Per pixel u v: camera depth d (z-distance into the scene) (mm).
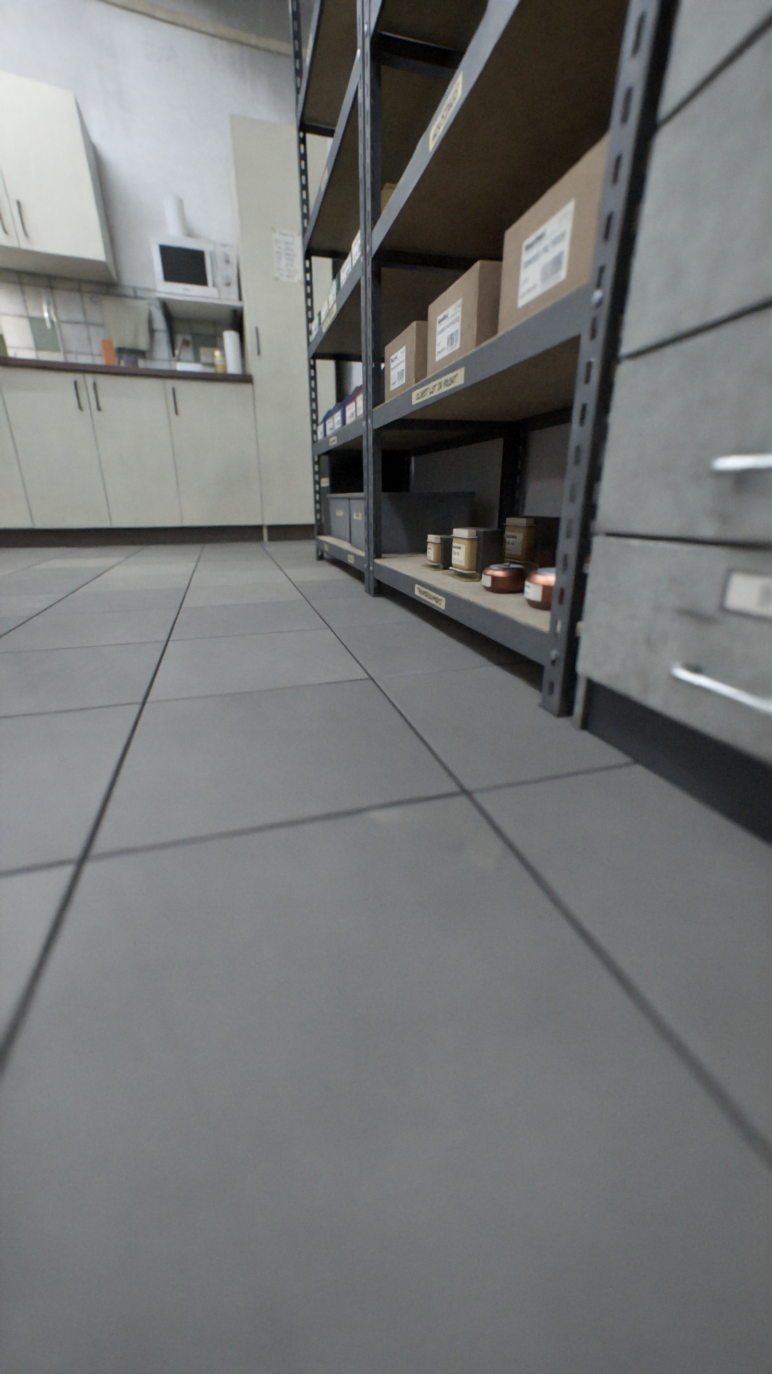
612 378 920
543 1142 226
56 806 473
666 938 326
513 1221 204
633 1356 178
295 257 2844
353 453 2203
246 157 2670
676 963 309
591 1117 235
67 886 375
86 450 2848
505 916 342
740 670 389
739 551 382
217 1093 245
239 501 3137
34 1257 200
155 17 2887
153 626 1132
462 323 845
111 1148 227
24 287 3034
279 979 300
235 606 1333
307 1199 209
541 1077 250
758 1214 209
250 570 1998
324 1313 184
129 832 435
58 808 470
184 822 447
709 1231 204
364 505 1432
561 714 646
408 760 546
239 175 2682
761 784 411
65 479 2862
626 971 304
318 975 302
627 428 473
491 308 805
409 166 941
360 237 1244
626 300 510
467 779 508
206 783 507
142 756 562
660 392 436
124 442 2884
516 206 1058
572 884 370
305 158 1866
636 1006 283
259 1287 189
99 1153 226
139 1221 206
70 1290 192
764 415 358
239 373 3050
